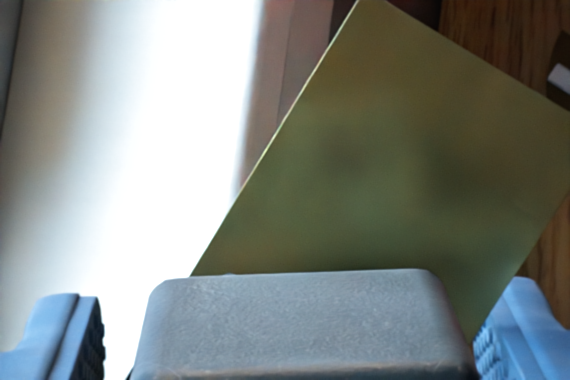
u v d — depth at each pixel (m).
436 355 0.150
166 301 0.170
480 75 0.260
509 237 0.263
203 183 0.462
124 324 0.466
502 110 0.260
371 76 0.261
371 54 0.261
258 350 0.153
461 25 0.602
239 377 0.147
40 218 0.489
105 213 0.477
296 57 0.520
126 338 0.465
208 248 0.266
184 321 0.162
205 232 0.458
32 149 0.496
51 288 0.482
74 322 0.274
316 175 0.264
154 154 0.473
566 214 0.567
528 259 0.571
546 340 0.253
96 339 0.278
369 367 0.148
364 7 0.260
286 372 0.148
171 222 0.465
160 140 0.472
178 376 0.147
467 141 0.261
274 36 0.470
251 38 0.464
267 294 0.171
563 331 0.258
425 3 0.623
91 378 0.269
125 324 0.466
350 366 0.148
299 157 0.263
